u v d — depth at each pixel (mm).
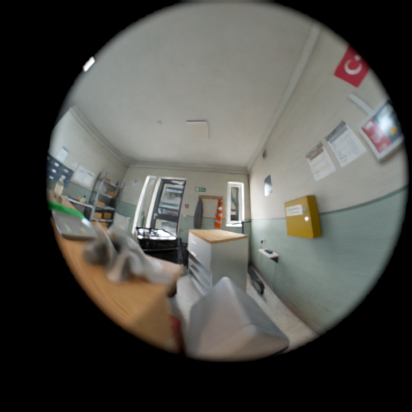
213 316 135
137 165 2461
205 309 177
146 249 601
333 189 446
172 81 756
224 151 2142
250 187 2501
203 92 960
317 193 592
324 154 528
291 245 767
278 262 878
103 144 1285
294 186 898
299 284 456
